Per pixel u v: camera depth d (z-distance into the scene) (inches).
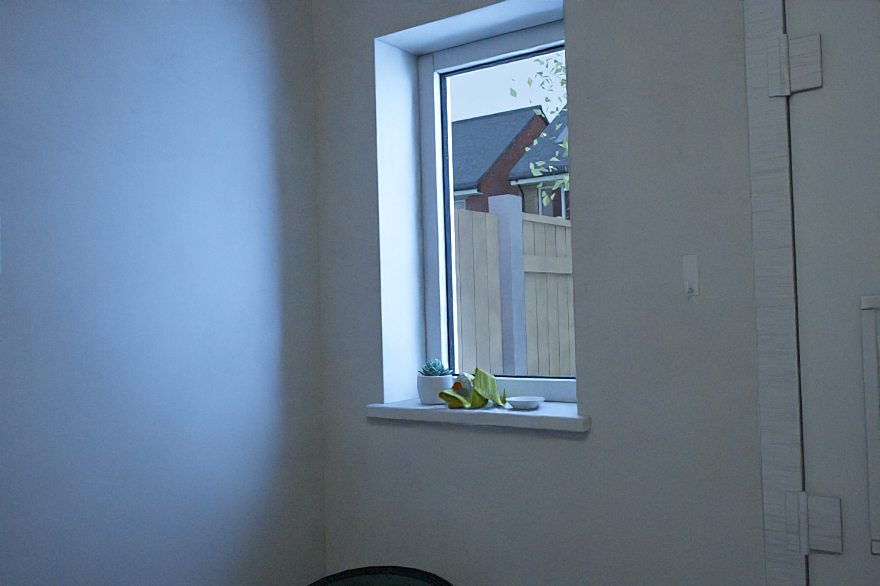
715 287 56.75
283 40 76.28
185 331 65.86
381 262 74.64
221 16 70.25
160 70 64.89
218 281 68.83
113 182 61.05
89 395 58.77
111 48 61.36
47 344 56.35
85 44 59.62
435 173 79.15
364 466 75.43
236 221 70.71
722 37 56.57
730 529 56.06
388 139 76.23
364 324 75.52
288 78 76.62
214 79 69.34
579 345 62.78
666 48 58.89
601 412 61.68
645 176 59.76
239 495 69.77
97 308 59.56
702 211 57.31
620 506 60.75
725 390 56.31
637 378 60.03
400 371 76.32
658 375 59.10
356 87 76.26
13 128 55.00
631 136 60.41
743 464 55.58
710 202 56.99
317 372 78.24
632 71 60.39
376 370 74.65
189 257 66.47
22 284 55.08
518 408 67.17
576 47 63.07
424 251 79.86
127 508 60.92
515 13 69.74
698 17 57.55
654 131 59.38
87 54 59.72
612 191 61.27
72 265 58.10
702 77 57.36
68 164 58.15
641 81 59.98
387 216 75.64
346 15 77.05
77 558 57.52
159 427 63.49
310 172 78.55
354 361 76.22
